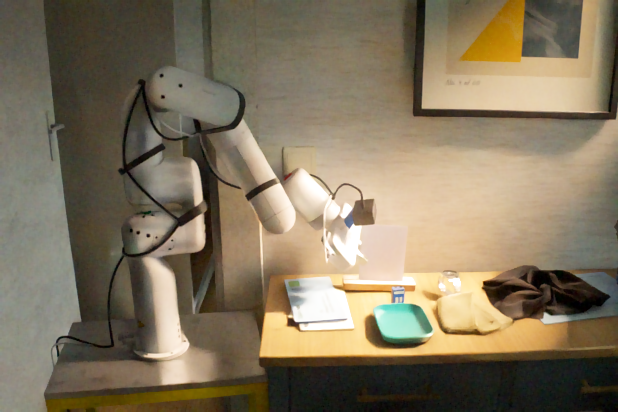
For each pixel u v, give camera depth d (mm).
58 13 2374
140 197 1190
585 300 1252
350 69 1360
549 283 1333
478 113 1367
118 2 2364
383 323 1224
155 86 1115
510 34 1324
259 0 1316
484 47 1333
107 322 1422
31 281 2101
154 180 1183
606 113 1364
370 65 1358
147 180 1181
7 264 1924
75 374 1199
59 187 2369
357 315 1272
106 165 2562
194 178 1206
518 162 1422
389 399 1120
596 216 1462
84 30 2395
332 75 1365
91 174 2574
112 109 2491
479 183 1438
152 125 1146
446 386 1155
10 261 1945
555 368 1145
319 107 1386
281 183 1310
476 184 1439
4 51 1900
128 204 2613
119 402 1165
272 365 1120
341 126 1399
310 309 1276
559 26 1318
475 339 1160
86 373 1203
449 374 1147
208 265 3298
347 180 1436
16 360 1964
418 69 1338
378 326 1179
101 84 2460
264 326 1229
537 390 1160
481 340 1155
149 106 1146
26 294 2058
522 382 1154
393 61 1355
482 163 1423
